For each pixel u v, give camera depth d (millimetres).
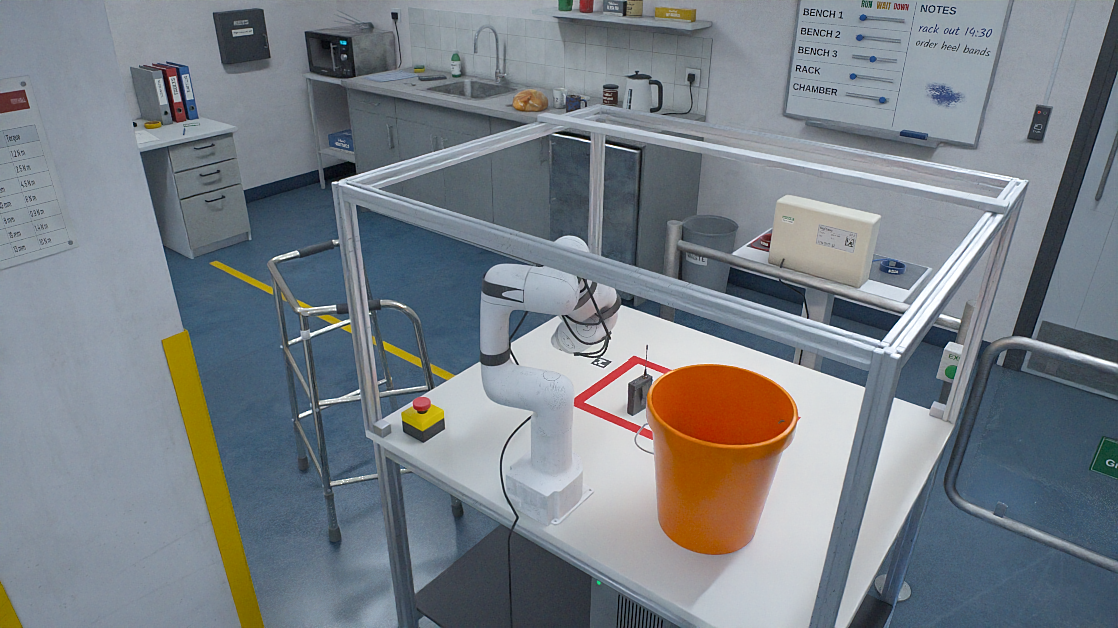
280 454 2947
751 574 1352
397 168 1543
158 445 1576
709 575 1350
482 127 4308
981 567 2442
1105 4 2826
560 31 4428
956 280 1082
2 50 1162
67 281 1341
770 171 3938
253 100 5312
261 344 3700
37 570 1448
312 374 2264
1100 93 2928
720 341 2093
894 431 1730
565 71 4510
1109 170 2959
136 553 1608
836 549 1047
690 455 1258
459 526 2608
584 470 1606
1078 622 2244
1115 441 1804
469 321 3920
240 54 5045
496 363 1399
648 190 3815
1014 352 3486
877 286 2144
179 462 1627
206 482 1690
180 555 1698
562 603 2027
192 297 4150
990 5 3050
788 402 1354
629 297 4038
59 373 1376
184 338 1547
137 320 1463
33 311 1311
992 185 1527
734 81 3882
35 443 1378
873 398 932
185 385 1580
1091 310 3225
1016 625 2237
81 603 1541
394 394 2371
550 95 4477
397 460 1710
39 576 1455
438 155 1624
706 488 1296
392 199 1372
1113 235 3075
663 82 4129
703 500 1314
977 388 1959
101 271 1382
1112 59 2864
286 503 2702
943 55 3225
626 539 1428
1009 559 2472
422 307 4056
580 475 1485
